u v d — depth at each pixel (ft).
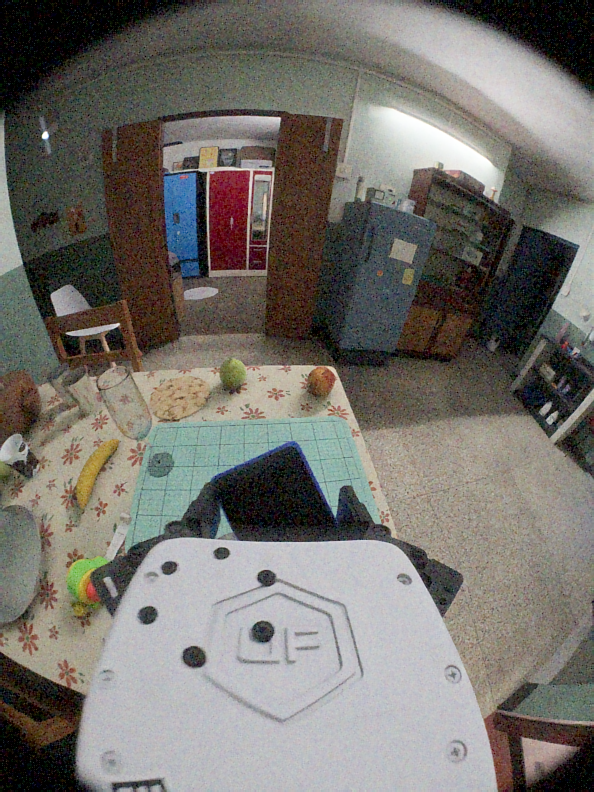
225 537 1.090
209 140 7.274
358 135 3.408
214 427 1.594
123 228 3.884
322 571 0.217
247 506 0.398
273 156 8.444
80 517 0.965
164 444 1.434
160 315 6.136
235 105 2.469
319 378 1.808
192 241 10.370
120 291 5.379
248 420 1.679
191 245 10.525
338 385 2.096
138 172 3.014
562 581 2.627
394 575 0.212
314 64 1.726
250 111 2.675
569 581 2.580
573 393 5.565
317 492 0.466
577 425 5.373
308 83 2.192
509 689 1.398
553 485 4.515
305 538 0.408
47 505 0.928
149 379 1.867
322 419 1.775
